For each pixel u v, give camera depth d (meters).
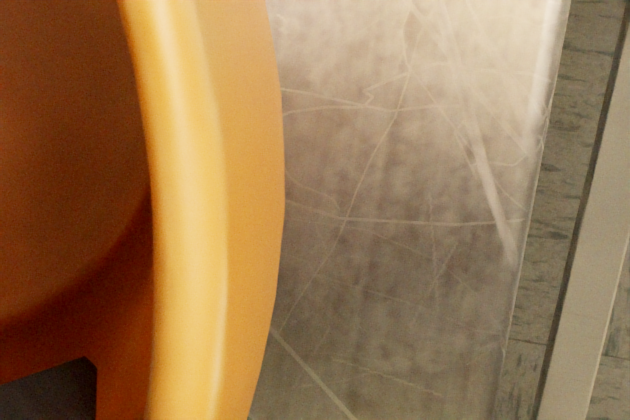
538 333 1.040
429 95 0.213
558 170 1.014
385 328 0.222
